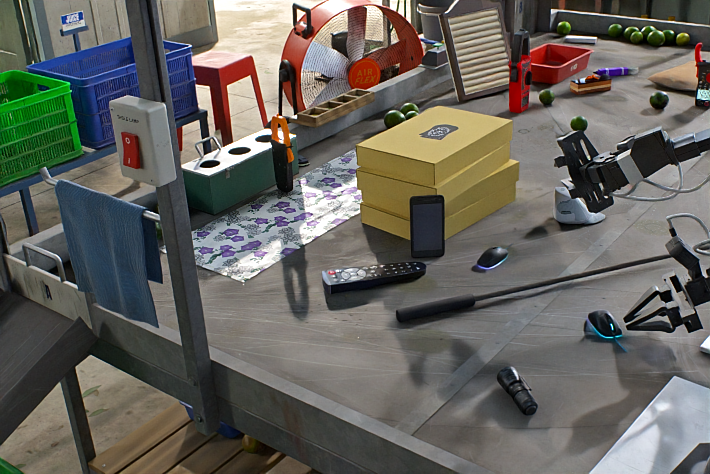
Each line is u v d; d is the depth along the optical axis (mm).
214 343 1539
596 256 1759
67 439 2425
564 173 2149
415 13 5629
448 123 1946
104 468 2009
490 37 2721
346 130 2502
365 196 1929
